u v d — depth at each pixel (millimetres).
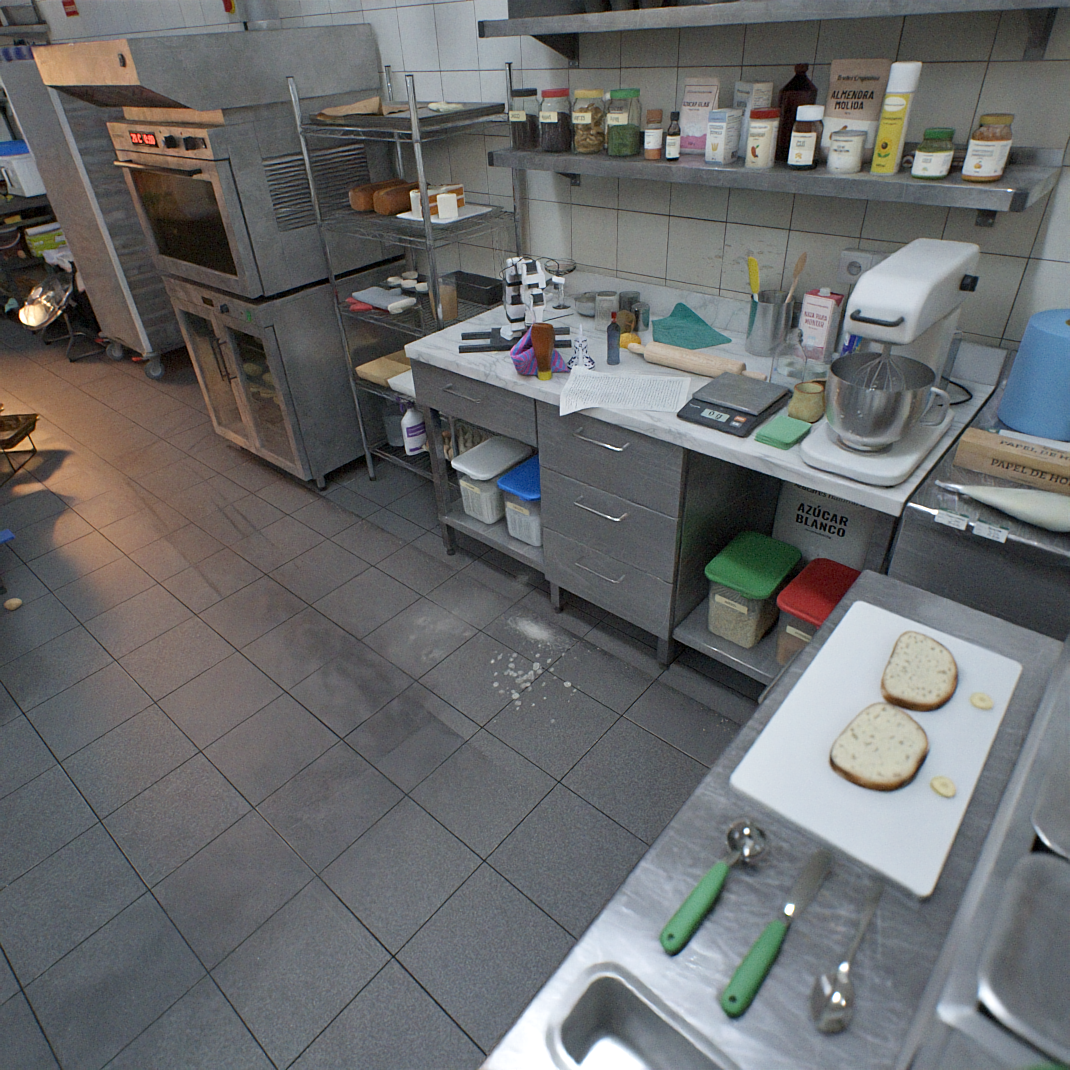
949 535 1467
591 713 2197
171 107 2544
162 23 3659
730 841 889
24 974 1670
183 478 3530
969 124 1685
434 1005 1567
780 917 812
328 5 2850
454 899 1754
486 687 2307
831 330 2016
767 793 940
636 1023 706
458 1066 1473
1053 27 1517
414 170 2955
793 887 848
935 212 1812
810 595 1942
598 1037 738
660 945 810
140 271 4392
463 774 2045
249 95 2471
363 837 1904
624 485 2021
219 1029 1554
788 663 1260
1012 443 1525
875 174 1645
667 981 779
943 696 1033
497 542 2611
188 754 2159
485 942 1668
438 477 2672
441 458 2638
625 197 2371
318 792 2024
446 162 2819
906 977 769
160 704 2329
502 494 2667
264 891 1799
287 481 3448
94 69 2372
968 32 1611
